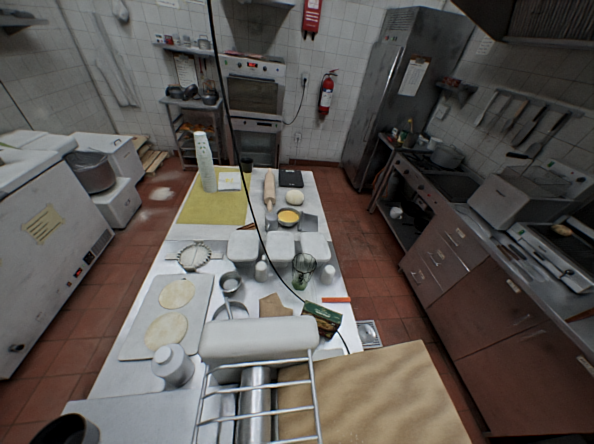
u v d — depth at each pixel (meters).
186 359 0.552
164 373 0.494
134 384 0.580
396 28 2.141
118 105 2.667
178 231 0.998
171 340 0.651
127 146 2.262
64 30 2.117
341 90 2.827
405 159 2.096
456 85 2.043
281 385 0.352
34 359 1.258
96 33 2.209
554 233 1.212
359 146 2.838
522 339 1.040
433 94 2.326
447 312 1.518
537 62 1.526
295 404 0.429
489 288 1.238
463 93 2.027
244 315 0.755
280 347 0.406
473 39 2.007
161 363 0.484
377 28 2.429
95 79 2.466
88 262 1.639
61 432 0.418
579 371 0.880
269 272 0.899
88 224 1.634
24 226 1.198
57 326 1.395
